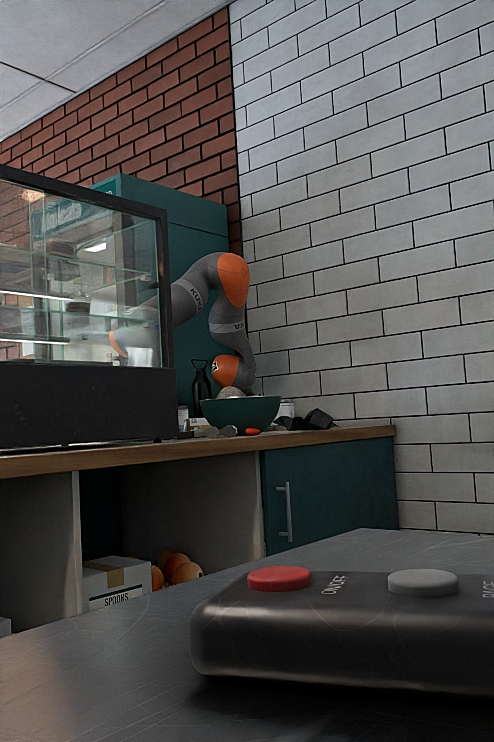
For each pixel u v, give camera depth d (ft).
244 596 0.546
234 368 8.221
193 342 9.167
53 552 4.843
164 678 0.544
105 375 5.332
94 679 0.551
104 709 0.491
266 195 9.634
